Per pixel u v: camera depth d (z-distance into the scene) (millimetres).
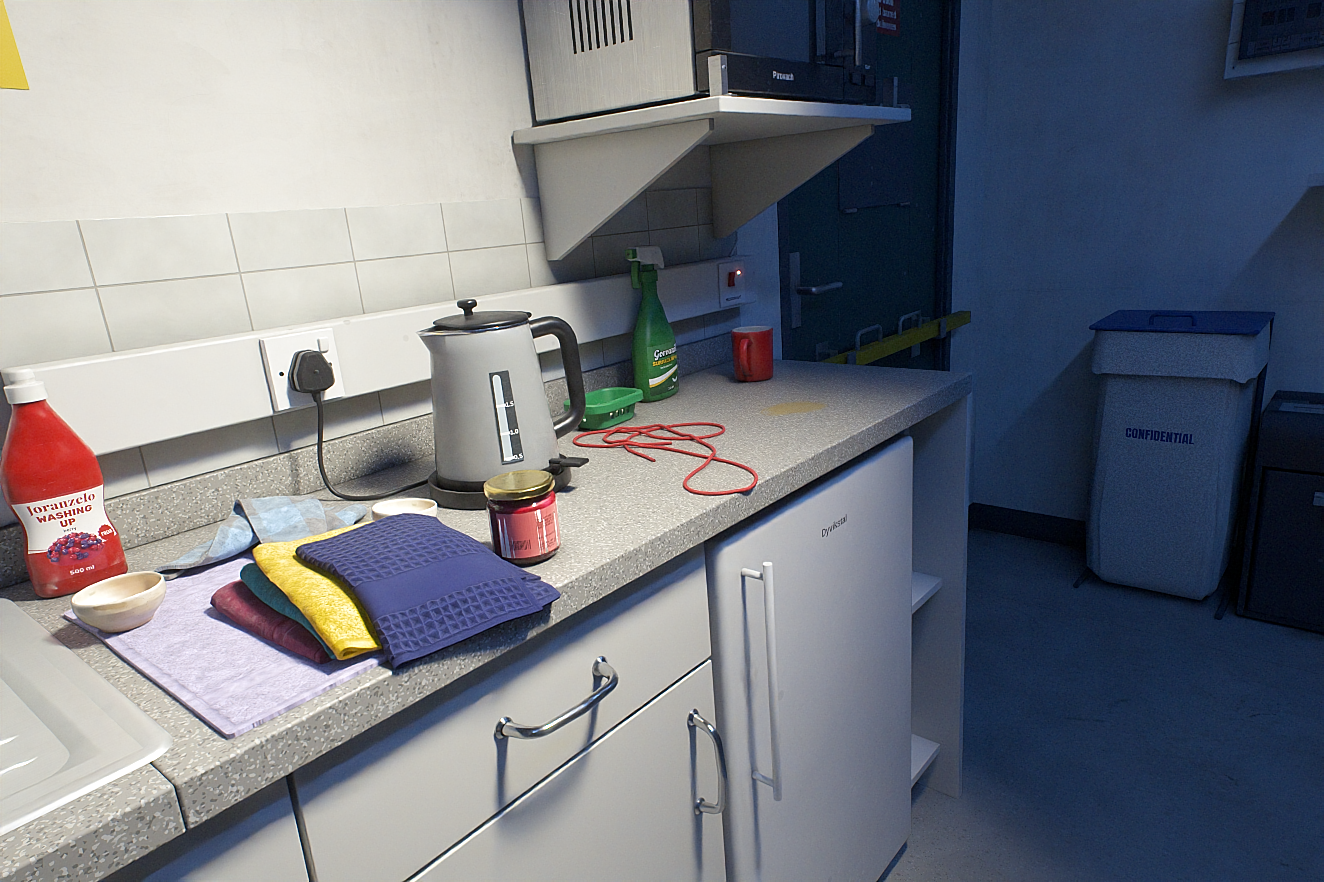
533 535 821
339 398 1092
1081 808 1723
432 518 849
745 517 1015
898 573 1422
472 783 765
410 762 710
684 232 1644
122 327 937
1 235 850
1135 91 2462
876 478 1310
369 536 774
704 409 1405
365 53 1115
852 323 2290
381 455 1188
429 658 684
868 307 2349
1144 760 1850
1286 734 1906
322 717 618
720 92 1073
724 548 1016
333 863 667
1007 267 2813
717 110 1054
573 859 886
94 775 555
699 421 1331
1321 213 2272
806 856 1288
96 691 657
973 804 1752
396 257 1177
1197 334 2231
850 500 1252
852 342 2304
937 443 1585
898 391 1429
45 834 511
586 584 815
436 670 691
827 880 1357
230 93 997
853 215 2217
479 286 1290
